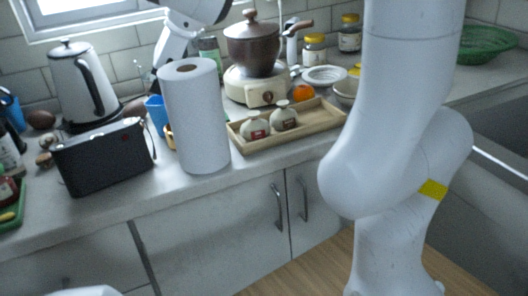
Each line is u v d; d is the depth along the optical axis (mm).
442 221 1105
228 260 1049
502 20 1361
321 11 1437
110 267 908
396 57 440
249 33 1059
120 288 950
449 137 542
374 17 440
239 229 1010
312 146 946
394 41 432
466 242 1040
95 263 886
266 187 976
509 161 825
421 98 458
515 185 807
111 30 1194
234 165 909
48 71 1181
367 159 489
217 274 1059
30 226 798
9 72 1142
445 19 412
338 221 1150
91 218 805
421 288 651
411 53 431
